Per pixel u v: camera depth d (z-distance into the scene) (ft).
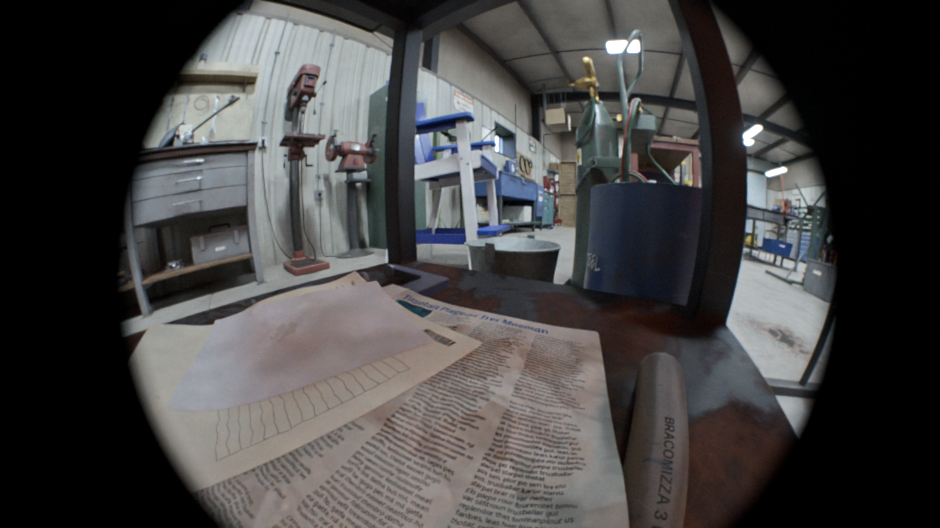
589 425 0.324
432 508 0.194
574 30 9.322
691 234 0.971
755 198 15.963
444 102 9.832
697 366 0.436
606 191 1.386
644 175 5.698
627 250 1.280
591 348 0.587
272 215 5.175
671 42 7.113
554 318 0.787
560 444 0.290
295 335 0.555
